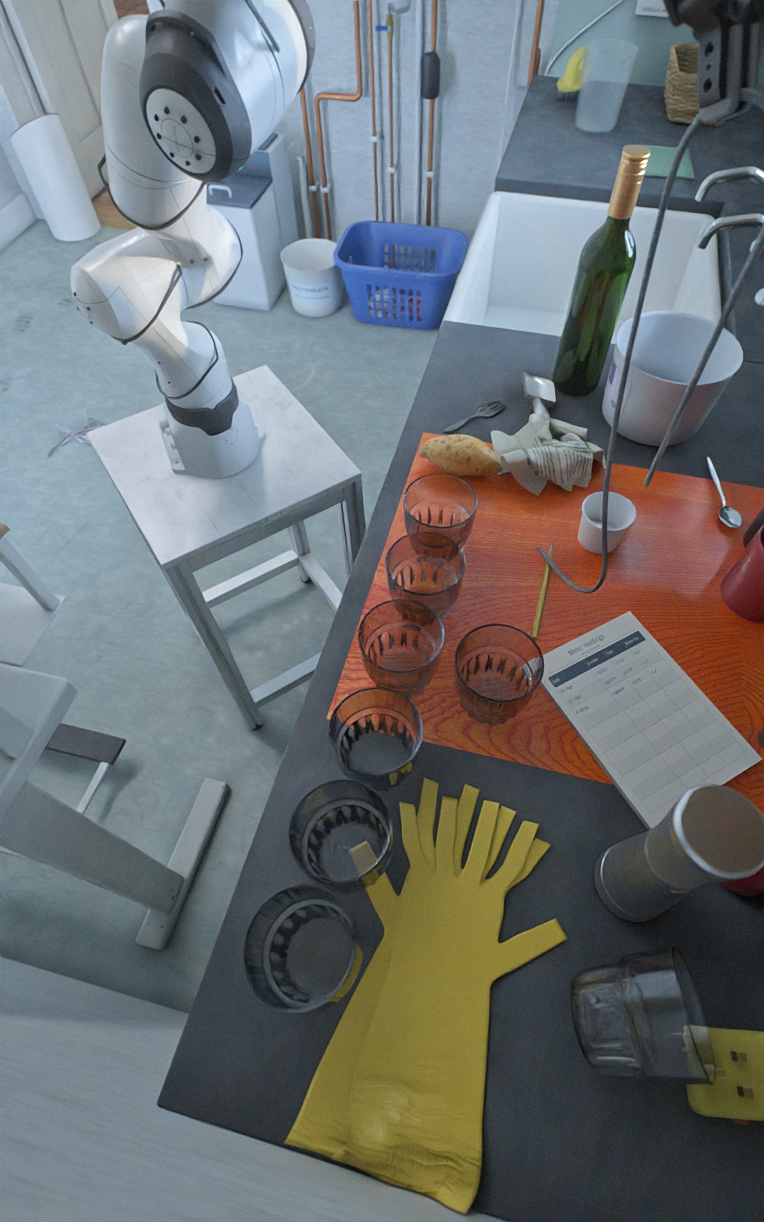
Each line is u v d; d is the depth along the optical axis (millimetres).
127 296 807
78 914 1382
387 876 578
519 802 616
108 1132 393
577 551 789
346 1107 484
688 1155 470
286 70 589
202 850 1437
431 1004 518
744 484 854
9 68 2667
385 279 2409
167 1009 1248
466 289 1171
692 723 652
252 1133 477
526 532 806
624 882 513
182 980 1313
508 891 571
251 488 1102
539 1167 466
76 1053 597
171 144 567
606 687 675
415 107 2340
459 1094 486
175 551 1024
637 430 879
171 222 733
